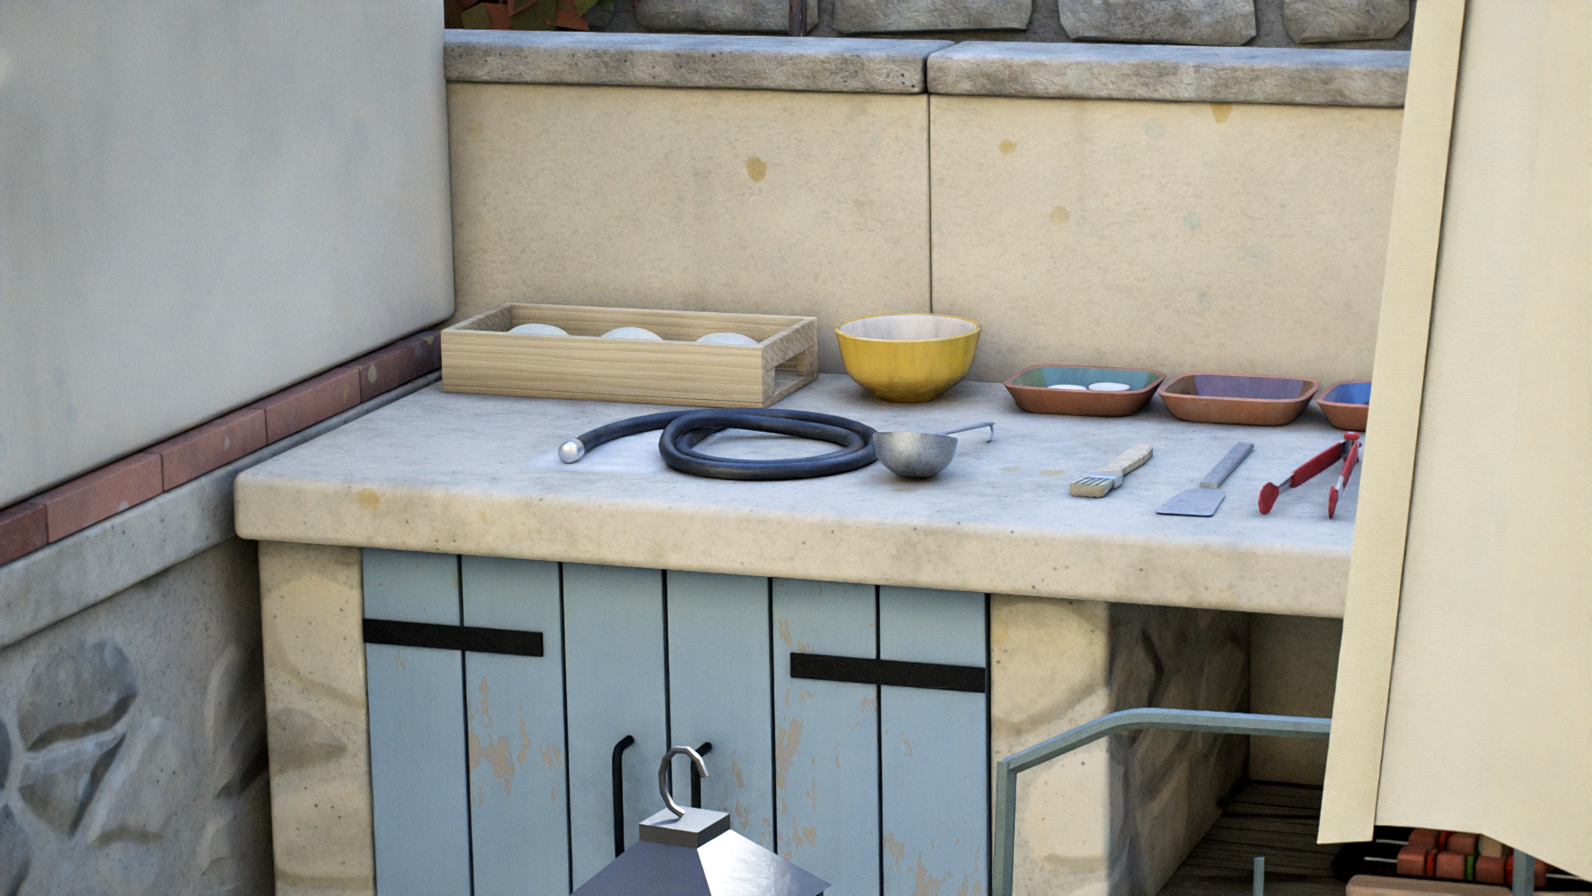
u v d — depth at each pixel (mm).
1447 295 1872
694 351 4193
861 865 3832
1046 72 4205
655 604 3848
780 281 4379
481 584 3909
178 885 3963
